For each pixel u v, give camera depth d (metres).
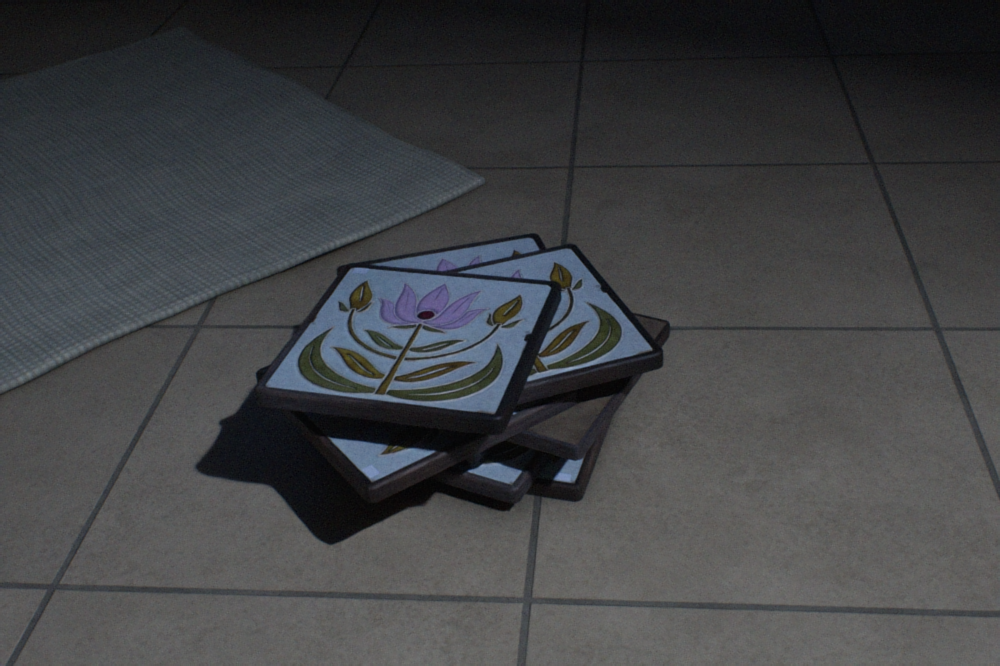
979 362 0.898
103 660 0.700
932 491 0.781
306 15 1.692
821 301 0.982
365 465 0.720
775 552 0.742
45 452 0.872
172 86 1.474
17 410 0.919
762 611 0.702
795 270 1.026
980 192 1.125
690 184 1.175
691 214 1.122
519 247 0.909
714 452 0.827
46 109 1.434
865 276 1.011
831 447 0.824
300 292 1.044
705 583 0.724
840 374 0.895
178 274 1.070
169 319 1.019
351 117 1.350
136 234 1.146
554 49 1.517
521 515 0.785
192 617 0.725
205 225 1.153
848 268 1.023
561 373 0.743
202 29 1.667
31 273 1.092
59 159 1.307
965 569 0.721
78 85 1.495
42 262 1.109
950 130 1.245
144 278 1.070
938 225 1.077
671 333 0.955
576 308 0.807
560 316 0.800
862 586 0.714
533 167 1.229
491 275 0.825
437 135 1.312
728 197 1.147
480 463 0.789
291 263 1.073
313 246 1.091
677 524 0.769
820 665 0.666
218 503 0.813
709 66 1.436
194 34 1.624
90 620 0.728
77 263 1.104
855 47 1.461
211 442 0.870
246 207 1.181
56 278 1.081
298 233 1.122
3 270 1.099
